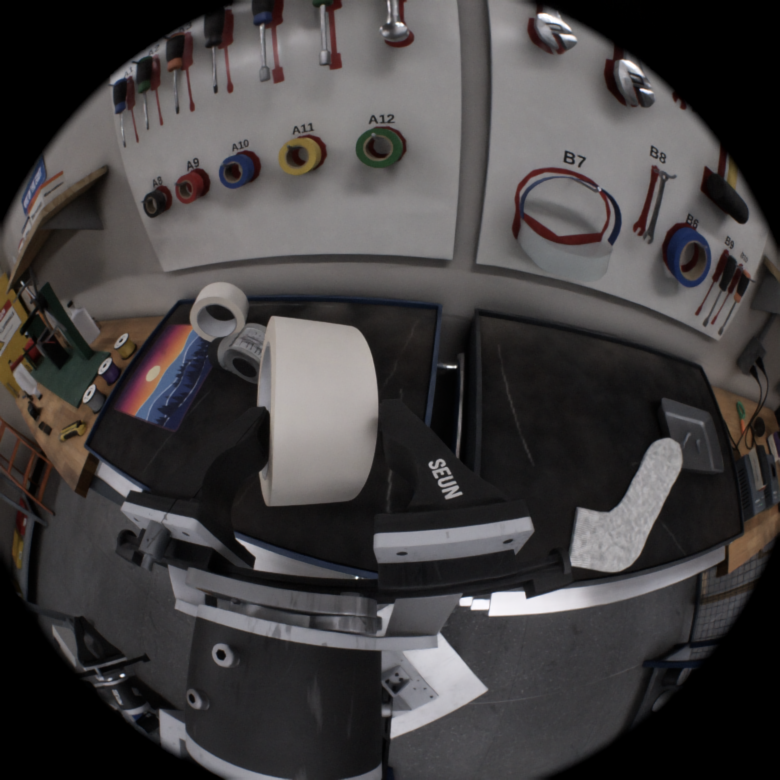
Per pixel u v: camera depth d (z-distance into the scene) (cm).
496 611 26.1
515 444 36.0
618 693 41.7
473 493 8.6
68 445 43.7
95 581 82.5
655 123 11.7
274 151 32.4
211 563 7.3
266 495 14.8
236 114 25.7
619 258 34.4
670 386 39.6
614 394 39.6
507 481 33.1
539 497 31.4
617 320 46.0
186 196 35.9
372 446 13.8
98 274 58.4
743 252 15.4
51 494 111.3
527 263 41.9
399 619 6.4
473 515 7.0
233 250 49.6
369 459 13.9
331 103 25.5
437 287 52.4
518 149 26.9
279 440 11.6
